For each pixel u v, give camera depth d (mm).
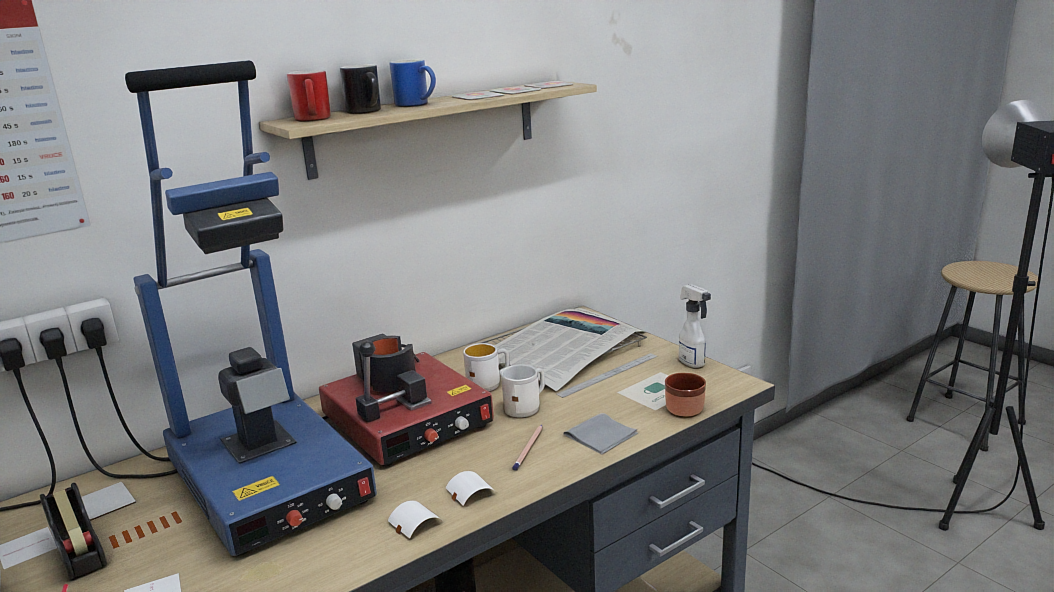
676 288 2682
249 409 1474
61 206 1555
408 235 2026
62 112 1516
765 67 2651
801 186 2768
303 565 1398
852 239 3051
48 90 1492
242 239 1336
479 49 2004
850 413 3341
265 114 1738
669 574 2209
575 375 2014
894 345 3465
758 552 2575
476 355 1995
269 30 1697
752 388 1905
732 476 1969
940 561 2494
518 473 1626
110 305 1656
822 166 2816
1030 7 3340
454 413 1726
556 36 2130
